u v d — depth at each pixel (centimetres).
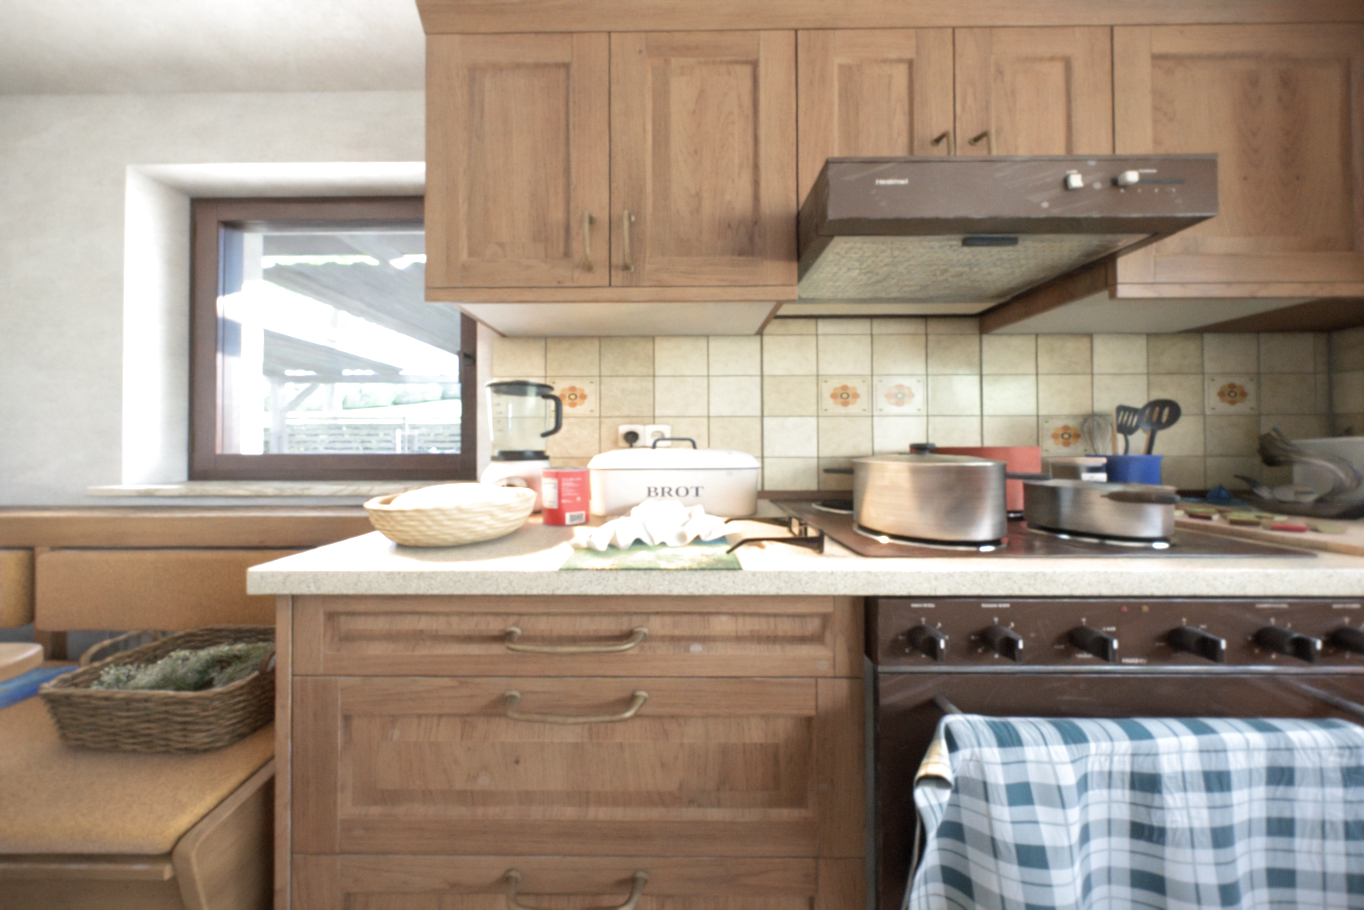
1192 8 71.7
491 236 73.8
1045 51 73.1
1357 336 99.9
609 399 105.9
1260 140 72.6
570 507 69.8
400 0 86.1
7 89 107.3
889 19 72.8
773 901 47.9
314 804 47.9
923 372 105.2
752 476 78.5
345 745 48.3
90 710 57.2
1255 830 38.7
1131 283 72.7
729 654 47.6
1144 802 38.5
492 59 74.1
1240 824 38.3
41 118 109.0
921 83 73.2
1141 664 44.8
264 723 63.7
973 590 44.7
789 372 105.5
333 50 97.0
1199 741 38.4
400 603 48.1
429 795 48.2
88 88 107.1
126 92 108.3
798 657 47.6
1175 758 38.4
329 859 47.8
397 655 48.0
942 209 59.0
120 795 51.1
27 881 48.6
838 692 47.5
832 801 47.3
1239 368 104.4
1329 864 38.2
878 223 60.4
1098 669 44.7
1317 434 104.0
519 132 74.0
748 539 50.4
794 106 73.4
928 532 53.2
